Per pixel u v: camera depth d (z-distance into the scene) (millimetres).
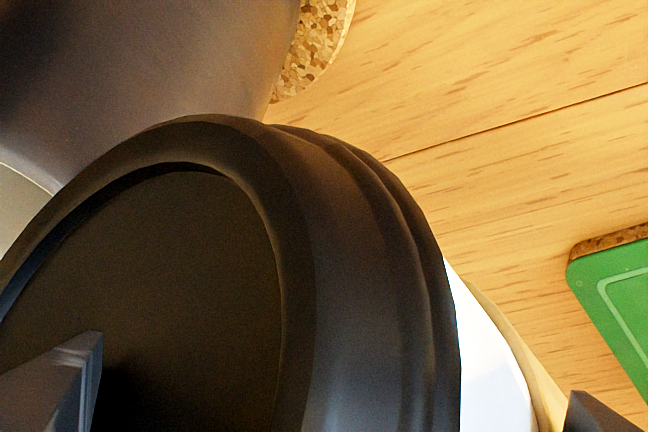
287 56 359
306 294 113
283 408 109
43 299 141
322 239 116
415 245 122
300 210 118
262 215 121
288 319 113
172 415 121
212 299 124
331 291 113
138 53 281
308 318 112
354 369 110
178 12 291
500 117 355
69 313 137
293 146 126
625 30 321
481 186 375
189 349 123
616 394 414
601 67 332
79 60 274
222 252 126
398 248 120
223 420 116
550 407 136
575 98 341
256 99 315
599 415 126
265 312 119
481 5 333
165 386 123
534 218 376
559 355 411
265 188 122
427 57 350
